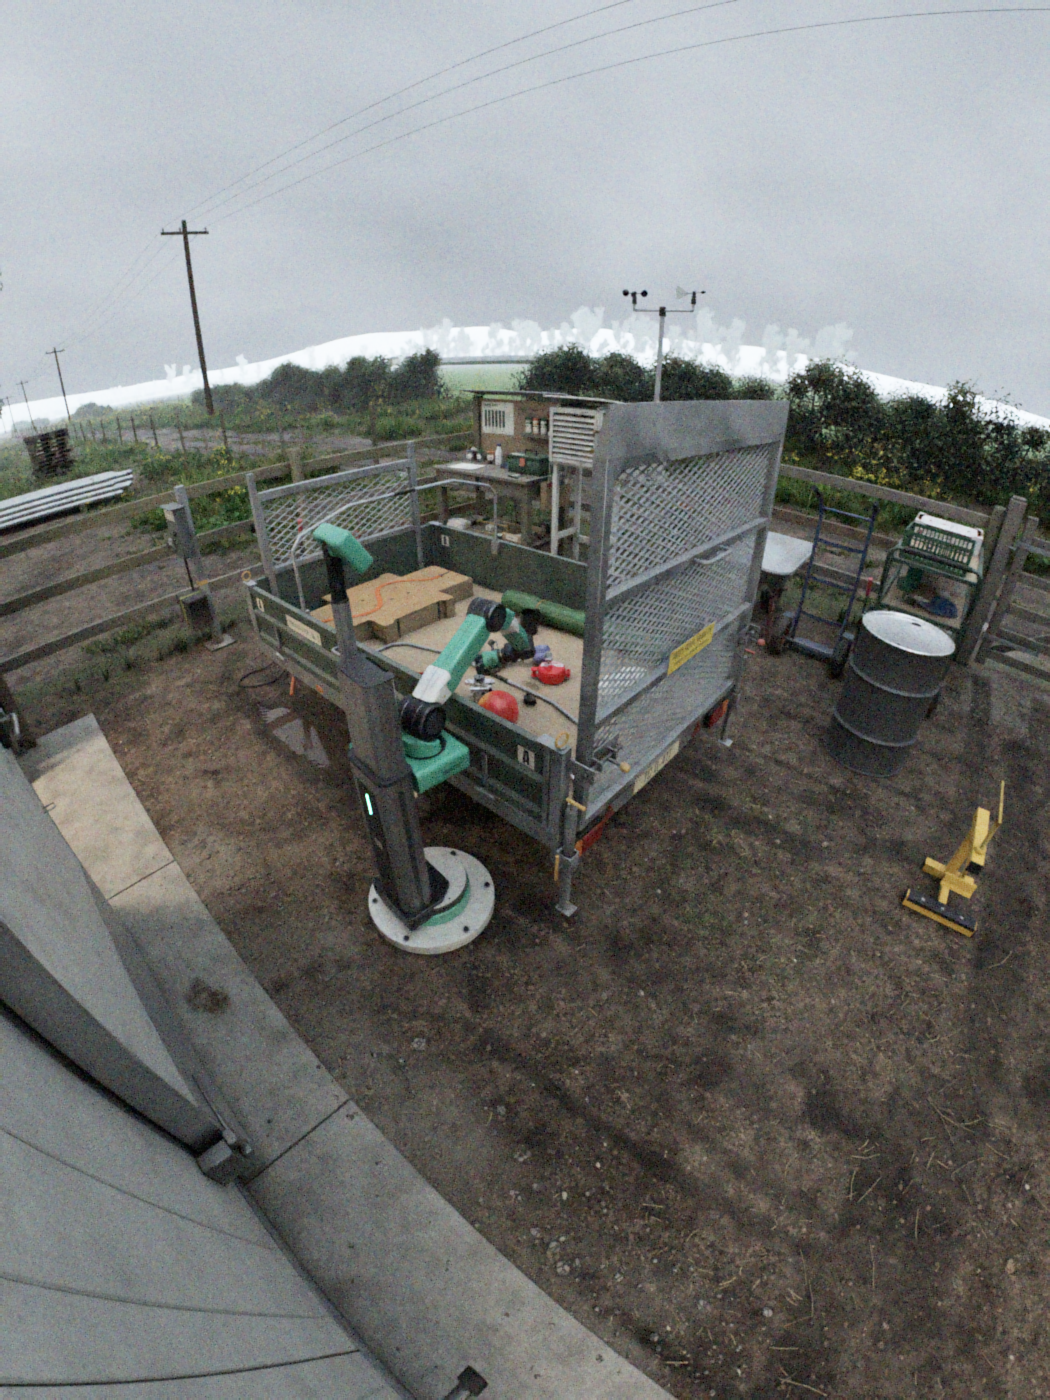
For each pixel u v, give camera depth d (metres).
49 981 0.665
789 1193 1.199
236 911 2.014
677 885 2.145
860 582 4.061
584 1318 0.983
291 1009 1.693
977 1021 1.540
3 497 10.558
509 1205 1.224
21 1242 0.317
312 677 2.444
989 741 2.879
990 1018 1.540
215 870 2.177
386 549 3.153
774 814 2.462
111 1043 0.781
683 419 1.237
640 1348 0.916
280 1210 1.167
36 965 0.643
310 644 2.318
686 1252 1.102
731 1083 1.489
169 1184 0.760
